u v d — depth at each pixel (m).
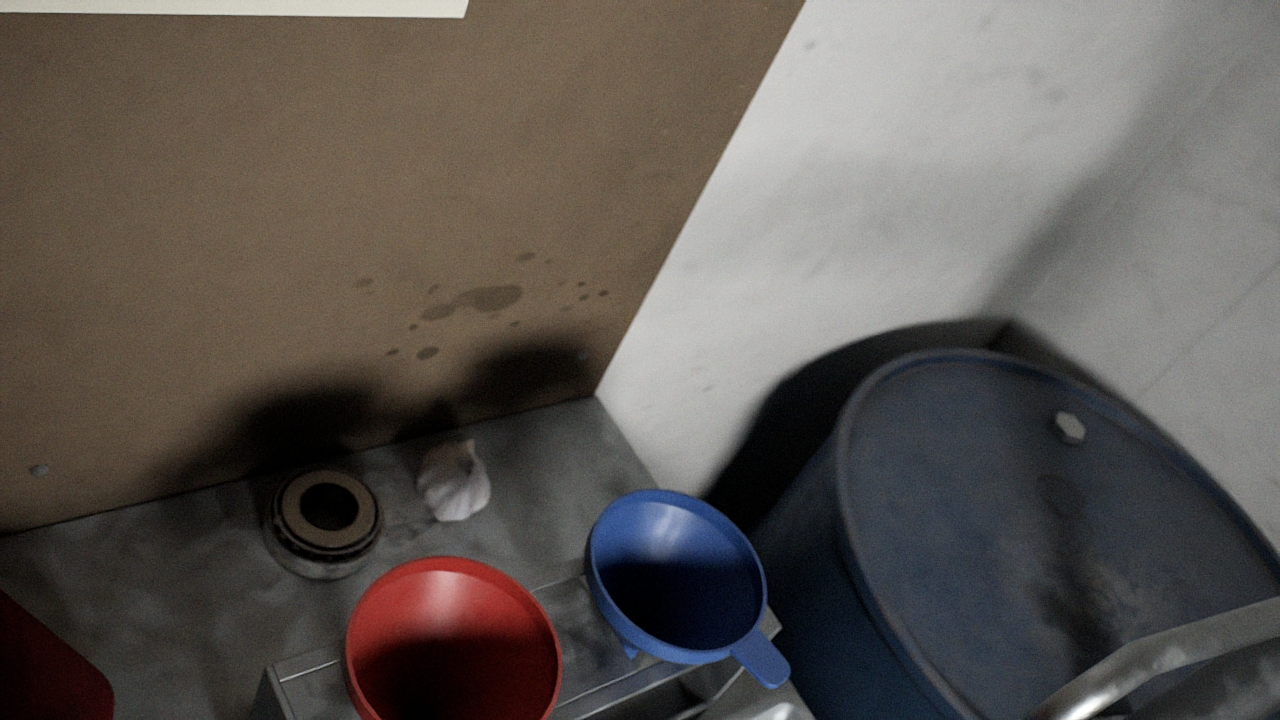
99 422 0.662
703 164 0.789
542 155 0.689
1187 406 1.327
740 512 1.506
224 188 0.576
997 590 1.036
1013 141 1.073
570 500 0.878
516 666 0.599
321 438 0.800
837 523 1.014
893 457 1.113
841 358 1.270
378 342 0.748
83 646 0.666
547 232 0.753
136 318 0.614
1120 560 1.131
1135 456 1.270
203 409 0.704
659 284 0.926
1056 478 1.185
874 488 1.072
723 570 0.689
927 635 0.968
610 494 0.897
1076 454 1.229
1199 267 1.287
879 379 1.168
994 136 1.044
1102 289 1.385
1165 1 1.017
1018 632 1.009
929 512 1.076
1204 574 1.167
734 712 0.800
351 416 0.798
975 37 0.891
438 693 0.616
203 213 0.581
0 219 0.519
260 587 0.733
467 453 0.782
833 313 1.161
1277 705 0.817
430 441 0.867
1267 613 0.575
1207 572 1.171
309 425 0.779
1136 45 1.055
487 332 0.808
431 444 0.865
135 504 0.743
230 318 0.653
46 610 0.672
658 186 0.781
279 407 0.745
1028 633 1.012
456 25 0.574
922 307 1.282
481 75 0.611
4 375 0.595
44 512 0.699
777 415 1.301
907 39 0.842
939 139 0.991
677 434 1.188
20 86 0.474
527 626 0.602
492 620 0.609
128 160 0.532
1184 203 1.288
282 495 0.757
